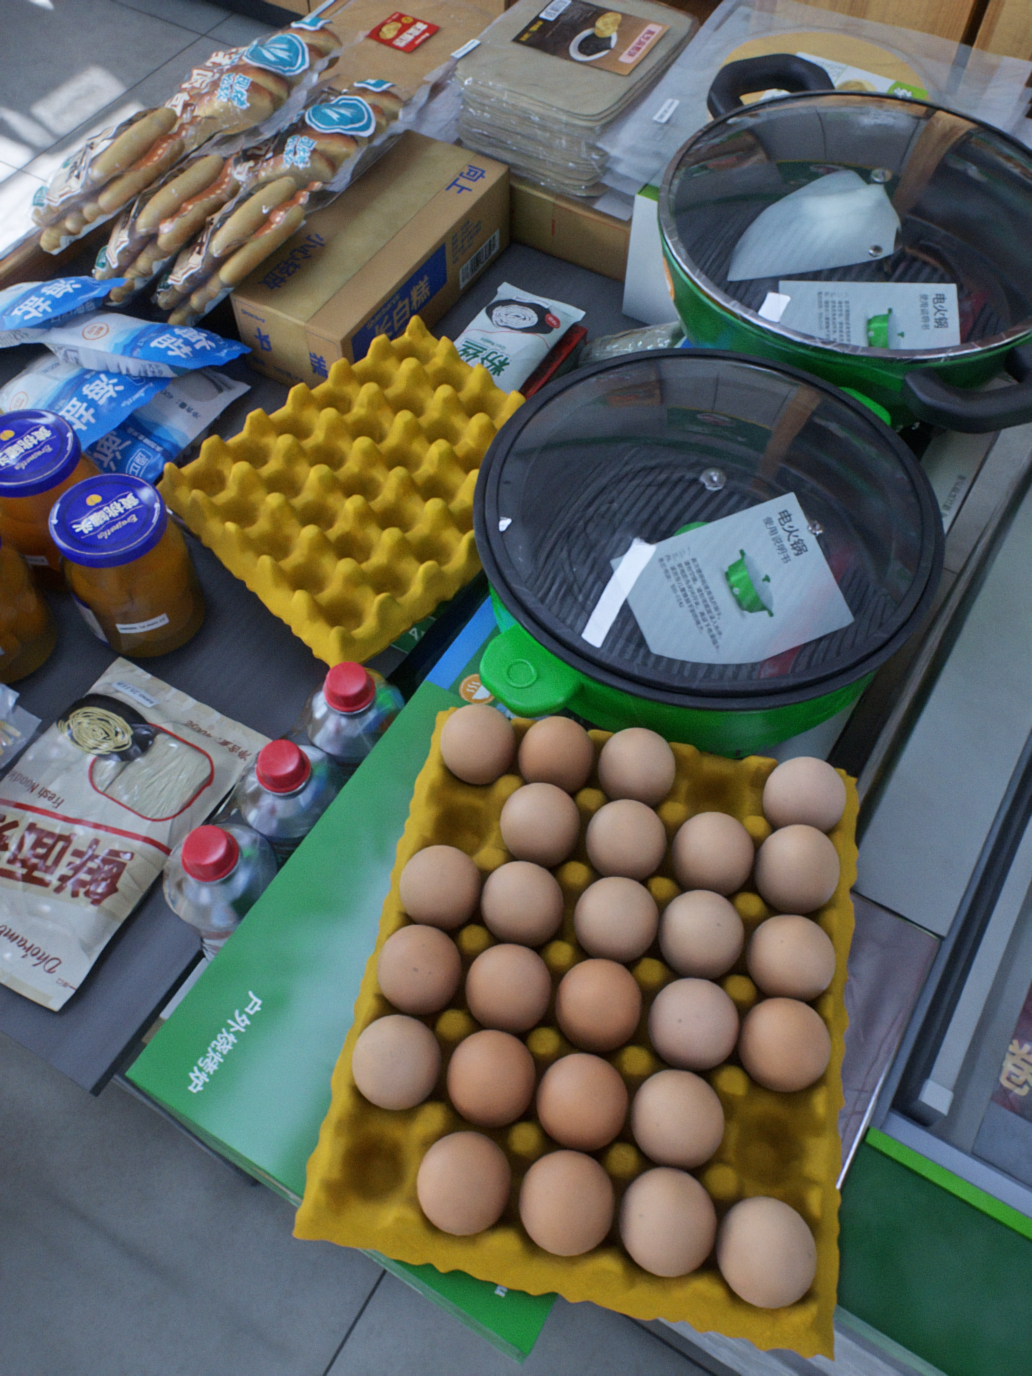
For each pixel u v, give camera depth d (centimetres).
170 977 81.9
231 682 95.3
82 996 81.2
